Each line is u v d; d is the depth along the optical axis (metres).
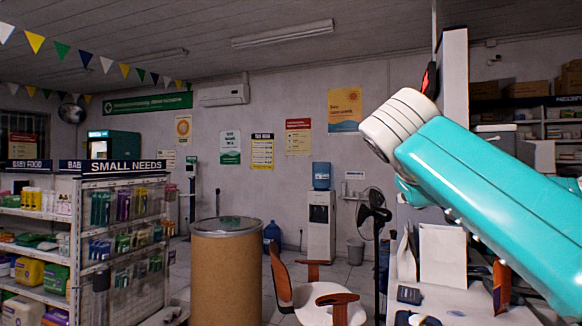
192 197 4.594
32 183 2.428
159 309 2.247
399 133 0.265
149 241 2.142
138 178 2.055
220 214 4.598
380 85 3.669
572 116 2.760
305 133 4.054
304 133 4.060
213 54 3.710
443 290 1.019
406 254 1.115
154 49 3.541
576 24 2.873
